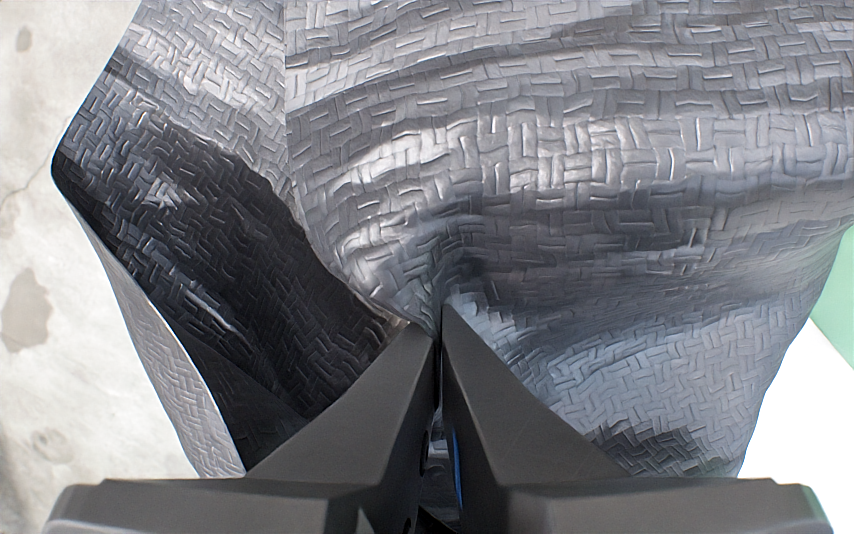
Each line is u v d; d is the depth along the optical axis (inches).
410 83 4.45
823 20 3.55
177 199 6.69
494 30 4.31
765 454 7.58
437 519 4.83
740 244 4.18
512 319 5.27
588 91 3.98
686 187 3.88
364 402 3.50
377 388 3.65
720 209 3.92
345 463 2.94
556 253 4.46
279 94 6.12
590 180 4.03
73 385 44.70
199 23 6.15
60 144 5.80
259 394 4.64
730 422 6.34
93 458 47.13
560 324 5.46
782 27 3.64
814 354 7.07
